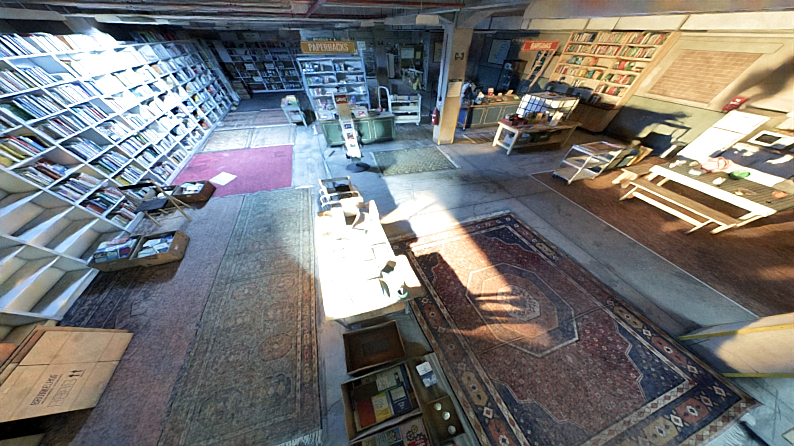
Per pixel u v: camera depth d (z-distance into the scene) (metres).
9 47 2.659
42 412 1.592
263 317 2.369
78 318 2.346
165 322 2.321
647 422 1.754
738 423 1.754
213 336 2.219
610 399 1.862
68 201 2.709
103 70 3.774
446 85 4.725
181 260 2.941
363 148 5.764
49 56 3.060
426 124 7.270
